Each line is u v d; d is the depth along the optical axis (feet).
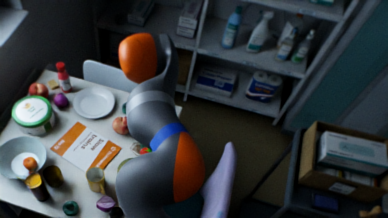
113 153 4.403
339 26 5.317
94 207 4.041
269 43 6.715
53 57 6.061
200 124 7.789
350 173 3.812
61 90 4.926
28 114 4.371
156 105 2.286
